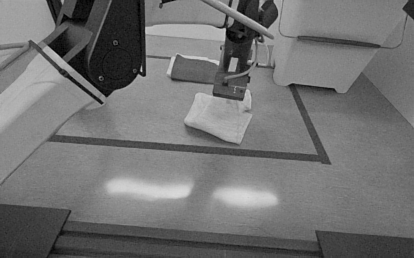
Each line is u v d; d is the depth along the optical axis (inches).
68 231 13.79
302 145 22.49
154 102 26.09
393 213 17.63
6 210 14.07
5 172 9.55
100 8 8.39
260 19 16.91
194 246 13.71
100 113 24.08
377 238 14.26
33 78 8.97
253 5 14.45
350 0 22.08
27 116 8.98
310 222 16.67
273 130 23.86
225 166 19.97
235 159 20.63
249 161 20.56
